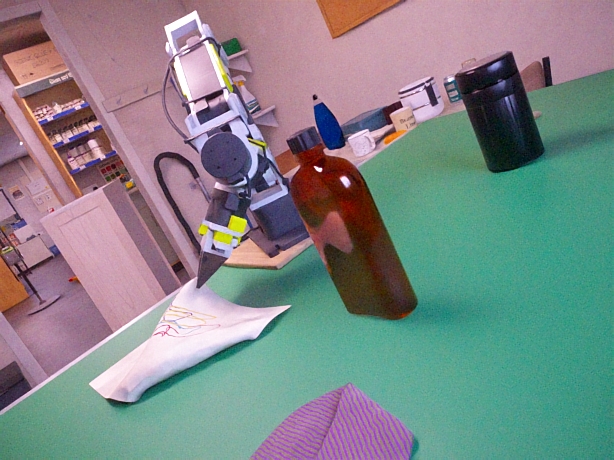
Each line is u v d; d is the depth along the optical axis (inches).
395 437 13.22
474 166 32.17
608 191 20.94
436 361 15.86
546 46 67.09
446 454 12.37
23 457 23.20
